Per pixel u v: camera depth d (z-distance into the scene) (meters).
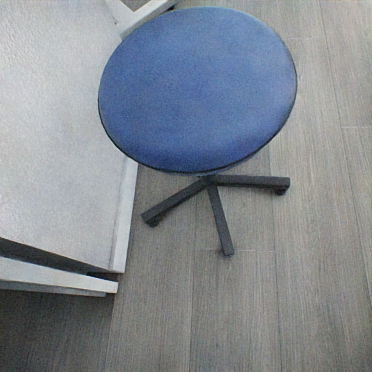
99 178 0.758
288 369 0.736
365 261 0.803
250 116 0.435
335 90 1.022
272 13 1.206
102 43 0.780
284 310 0.788
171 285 0.856
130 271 0.890
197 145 0.430
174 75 0.488
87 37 0.699
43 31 0.534
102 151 0.777
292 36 1.144
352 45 1.084
